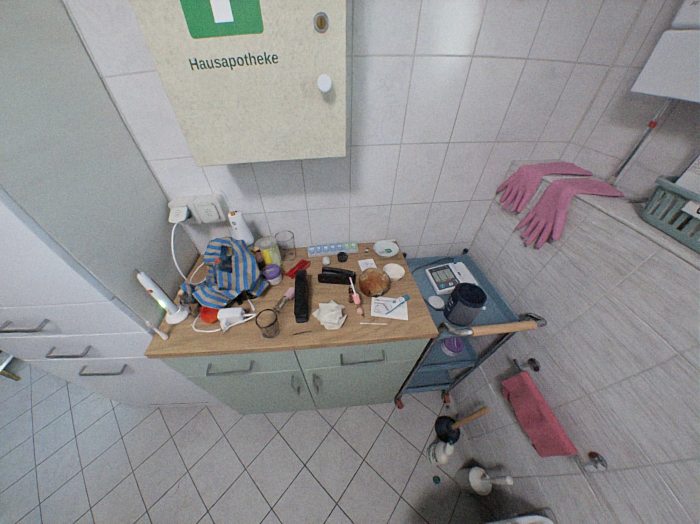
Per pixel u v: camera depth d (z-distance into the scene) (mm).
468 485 820
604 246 448
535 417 573
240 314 573
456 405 1104
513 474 726
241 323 599
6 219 314
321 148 482
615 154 528
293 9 329
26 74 320
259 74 384
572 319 526
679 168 410
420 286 836
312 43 360
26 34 313
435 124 593
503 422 777
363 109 558
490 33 462
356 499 881
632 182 498
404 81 521
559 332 562
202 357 583
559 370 564
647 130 428
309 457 995
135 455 993
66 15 376
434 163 669
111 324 533
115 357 661
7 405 1129
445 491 885
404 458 980
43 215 351
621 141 511
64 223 386
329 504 871
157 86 487
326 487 913
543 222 573
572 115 589
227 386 754
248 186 678
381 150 633
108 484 904
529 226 617
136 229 556
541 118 593
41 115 347
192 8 316
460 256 901
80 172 418
